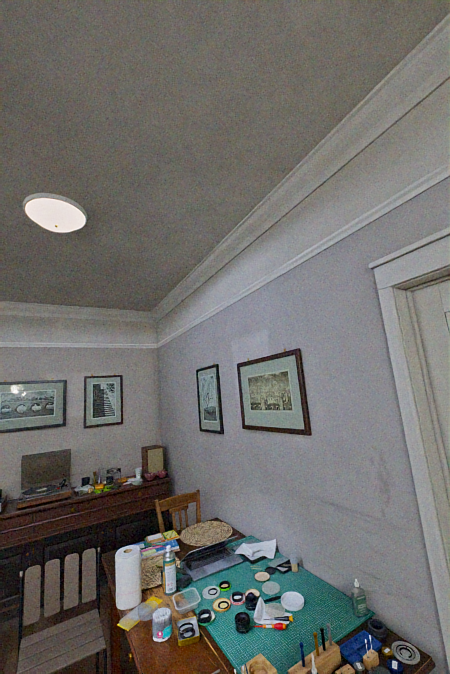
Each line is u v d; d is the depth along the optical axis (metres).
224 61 1.066
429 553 1.073
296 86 1.175
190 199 1.792
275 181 1.698
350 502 1.381
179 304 3.343
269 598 1.371
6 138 1.293
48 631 1.691
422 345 1.226
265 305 1.975
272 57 1.066
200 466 2.775
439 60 1.055
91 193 1.671
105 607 2.529
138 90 1.140
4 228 1.921
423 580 1.104
